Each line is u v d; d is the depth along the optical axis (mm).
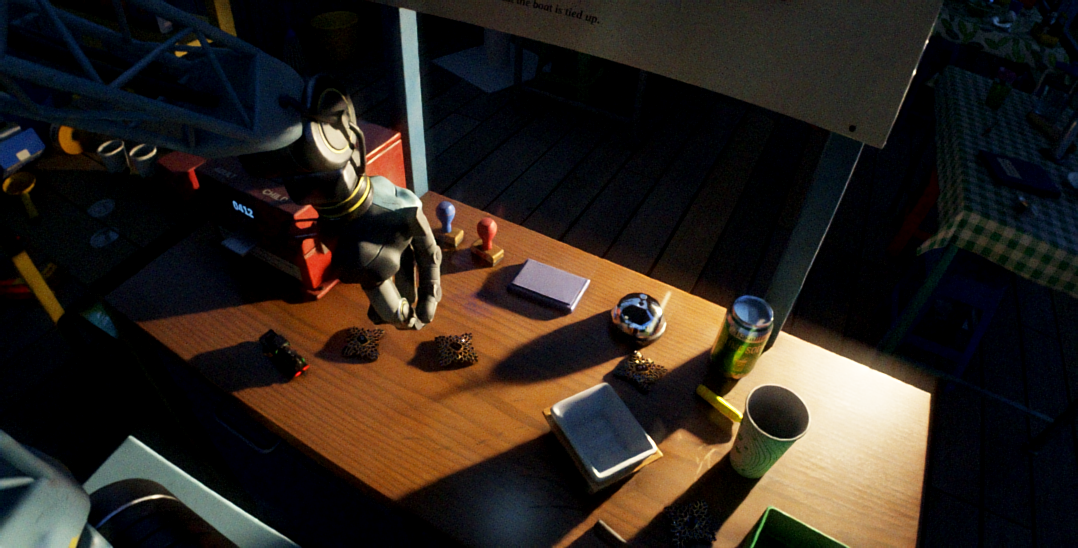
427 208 1069
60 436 1558
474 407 779
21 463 261
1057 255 1328
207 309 864
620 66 3556
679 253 2335
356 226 558
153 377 1184
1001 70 1986
